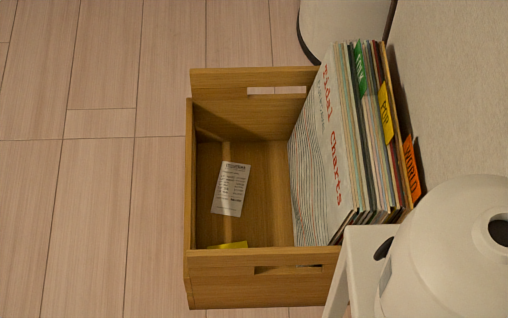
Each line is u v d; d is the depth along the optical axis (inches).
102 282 49.85
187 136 49.41
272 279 44.40
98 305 48.95
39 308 48.81
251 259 41.58
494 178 20.09
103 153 55.61
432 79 37.01
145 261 50.72
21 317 48.46
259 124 53.76
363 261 25.71
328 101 44.74
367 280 25.32
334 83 43.69
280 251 41.12
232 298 47.08
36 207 53.01
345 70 44.00
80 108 57.93
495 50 28.06
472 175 20.26
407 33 42.02
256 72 48.31
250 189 53.39
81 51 61.18
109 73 59.90
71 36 62.09
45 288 49.59
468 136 31.56
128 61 60.61
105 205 53.14
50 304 48.97
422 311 19.24
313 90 48.62
